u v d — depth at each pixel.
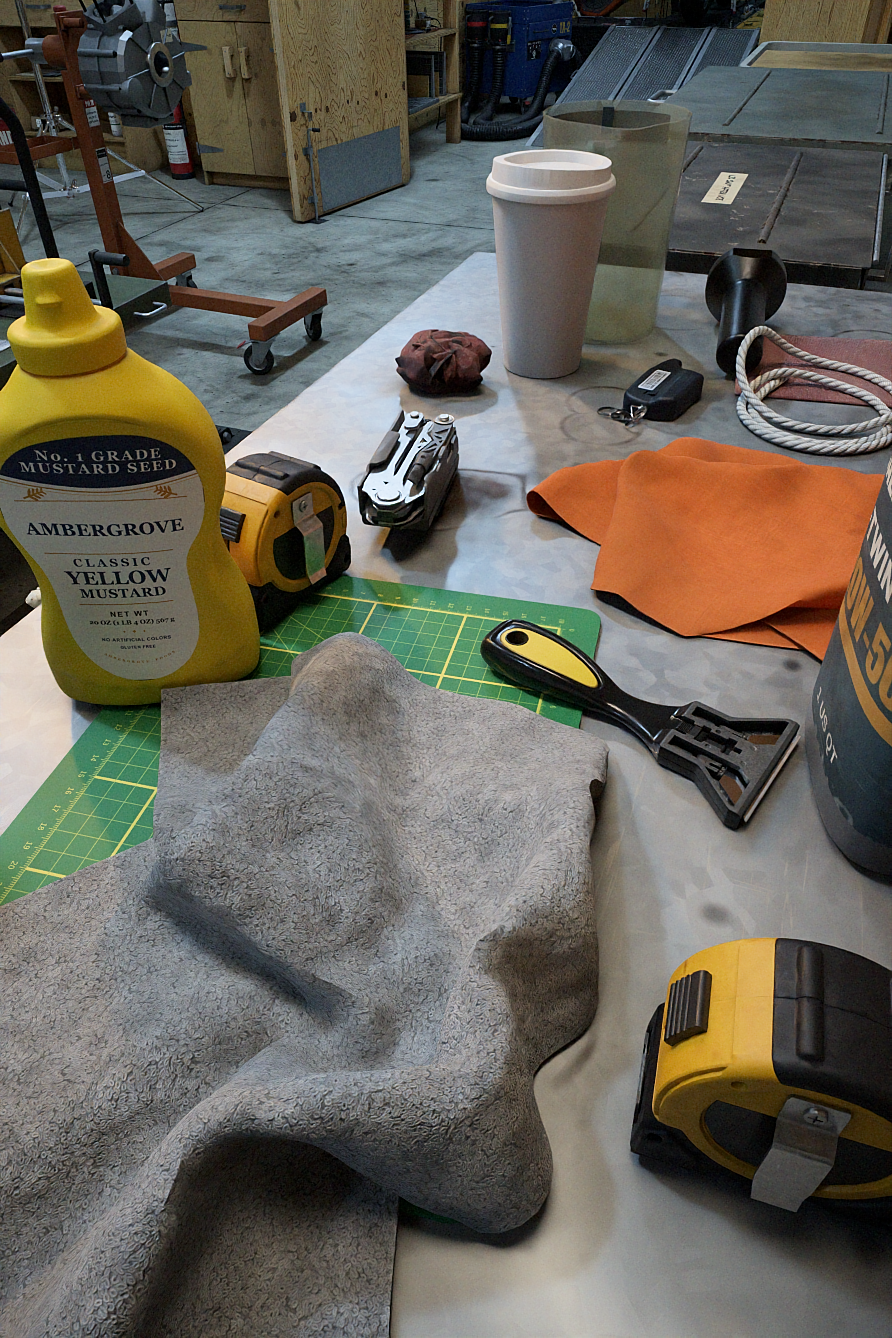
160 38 2.662
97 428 0.334
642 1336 0.237
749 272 0.753
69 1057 0.278
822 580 0.461
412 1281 0.247
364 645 0.415
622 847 0.360
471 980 0.260
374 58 4.458
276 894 0.292
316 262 3.943
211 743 0.398
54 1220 0.253
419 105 5.249
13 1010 0.294
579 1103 0.283
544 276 0.658
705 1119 0.243
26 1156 0.255
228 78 4.653
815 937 0.327
